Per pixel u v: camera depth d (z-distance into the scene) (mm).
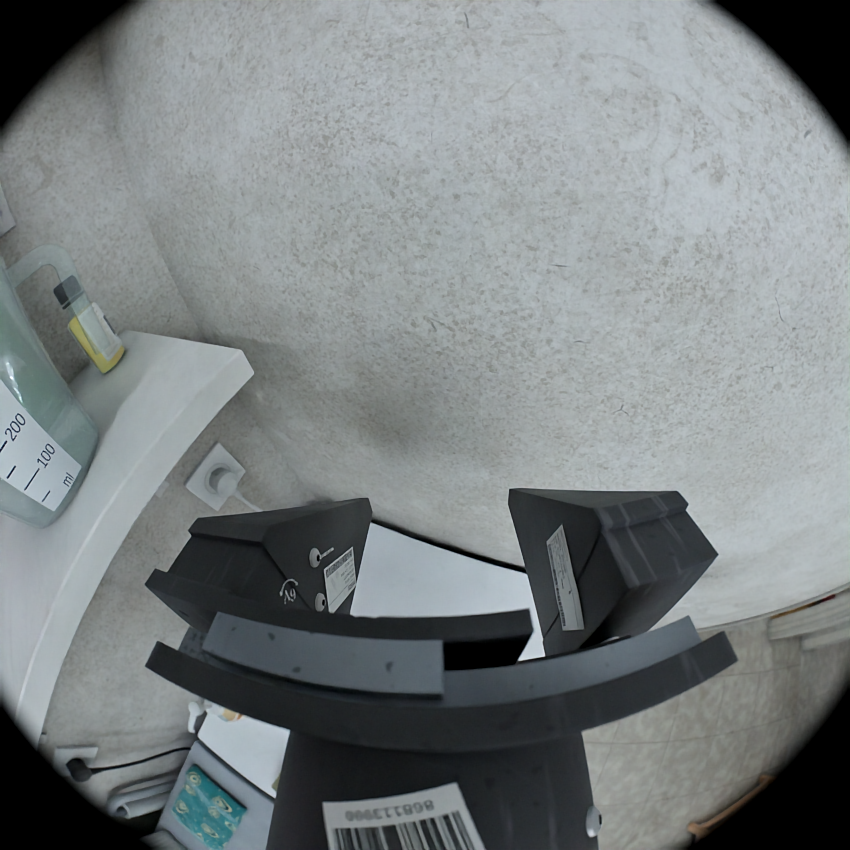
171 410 109
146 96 75
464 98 77
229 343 293
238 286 215
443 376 210
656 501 50
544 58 52
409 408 254
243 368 139
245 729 266
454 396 221
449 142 95
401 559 493
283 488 541
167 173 136
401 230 138
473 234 127
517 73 61
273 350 268
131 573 235
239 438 411
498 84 68
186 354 141
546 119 73
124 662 191
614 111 59
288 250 171
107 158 106
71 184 87
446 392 221
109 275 168
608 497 64
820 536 122
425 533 526
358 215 138
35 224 73
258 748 244
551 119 73
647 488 208
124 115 85
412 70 71
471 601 434
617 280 113
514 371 182
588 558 54
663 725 535
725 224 66
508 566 515
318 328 221
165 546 292
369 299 182
